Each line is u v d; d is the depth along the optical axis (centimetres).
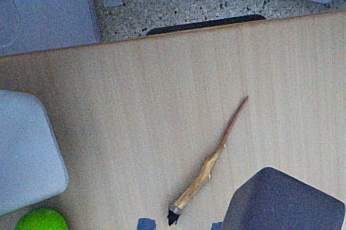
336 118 26.9
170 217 29.0
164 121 27.7
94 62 26.7
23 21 68.0
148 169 28.9
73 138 28.5
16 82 27.4
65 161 29.1
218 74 26.5
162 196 29.5
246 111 27.1
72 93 27.4
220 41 25.8
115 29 98.5
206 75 26.5
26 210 30.6
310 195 8.2
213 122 27.5
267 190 7.8
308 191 8.2
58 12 79.9
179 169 28.8
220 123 27.5
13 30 65.1
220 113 27.3
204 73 26.5
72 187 29.7
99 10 97.3
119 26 98.2
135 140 28.3
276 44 25.6
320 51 25.6
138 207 29.9
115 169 29.0
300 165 28.1
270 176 7.9
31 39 69.9
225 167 28.5
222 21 29.6
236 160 28.3
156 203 29.7
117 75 26.9
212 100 27.0
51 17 77.1
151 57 26.4
